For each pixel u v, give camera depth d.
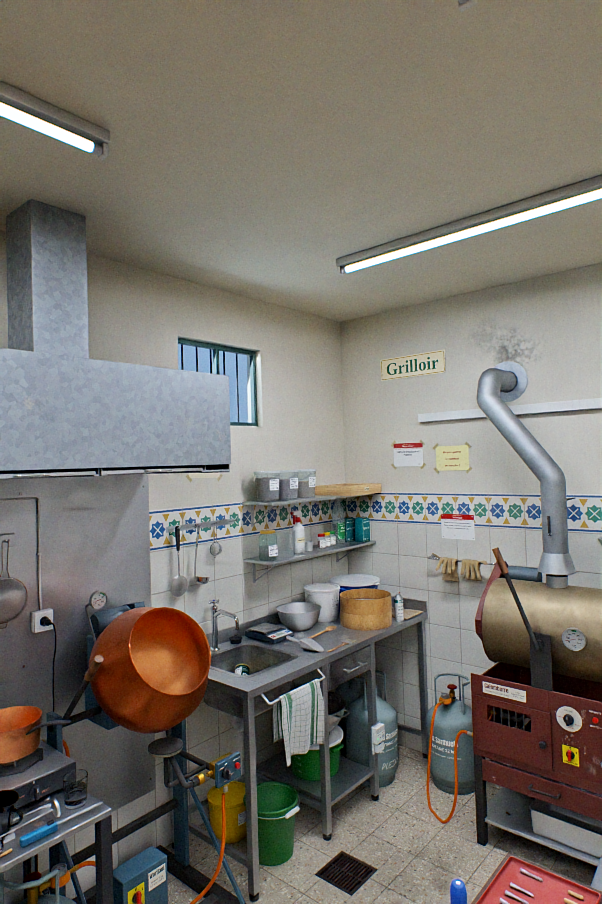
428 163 1.909
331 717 3.008
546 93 1.557
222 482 3.166
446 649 3.511
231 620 3.169
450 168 1.946
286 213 2.259
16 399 1.750
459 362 3.459
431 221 2.376
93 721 2.374
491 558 3.326
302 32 1.310
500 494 3.292
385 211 2.267
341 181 2.014
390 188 2.077
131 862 2.032
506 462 3.274
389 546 3.775
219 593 3.111
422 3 1.238
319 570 3.755
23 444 1.760
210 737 3.027
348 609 3.297
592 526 2.977
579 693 2.948
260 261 2.784
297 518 3.412
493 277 3.144
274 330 3.530
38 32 1.286
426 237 2.460
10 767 2.014
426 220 2.364
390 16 1.272
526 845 2.728
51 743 2.190
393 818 2.965
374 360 3.854
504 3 1.245
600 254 2.834
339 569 3.916
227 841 2.805
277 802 2.849
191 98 1.532
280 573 3.477
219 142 1.746
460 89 1.529
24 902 1.849
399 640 3.727
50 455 1.822
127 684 2.059
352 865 2.632
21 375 1.764
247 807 2.450
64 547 2.470
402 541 3.711
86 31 1.287
